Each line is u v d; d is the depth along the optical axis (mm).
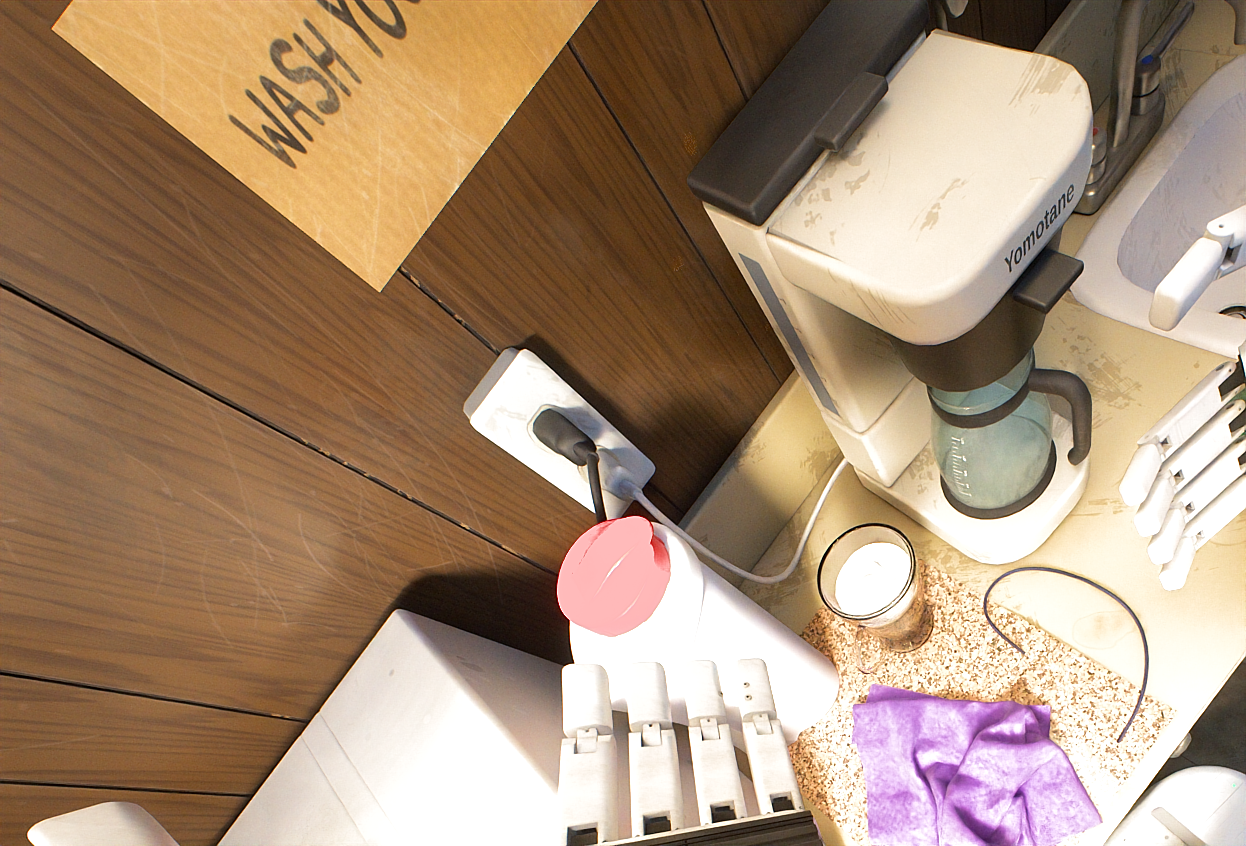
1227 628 447
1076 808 438
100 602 283
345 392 306
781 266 316
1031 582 505
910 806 478
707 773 172
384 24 250
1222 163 601
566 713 171
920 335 281
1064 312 558
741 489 528
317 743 339
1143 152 572
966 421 393
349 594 359
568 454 356
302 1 232
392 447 334
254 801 345
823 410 467
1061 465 480
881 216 278
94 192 222
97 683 298
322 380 297
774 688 441
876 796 498
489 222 311
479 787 291
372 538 352
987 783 456
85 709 300
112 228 229
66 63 205
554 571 453
